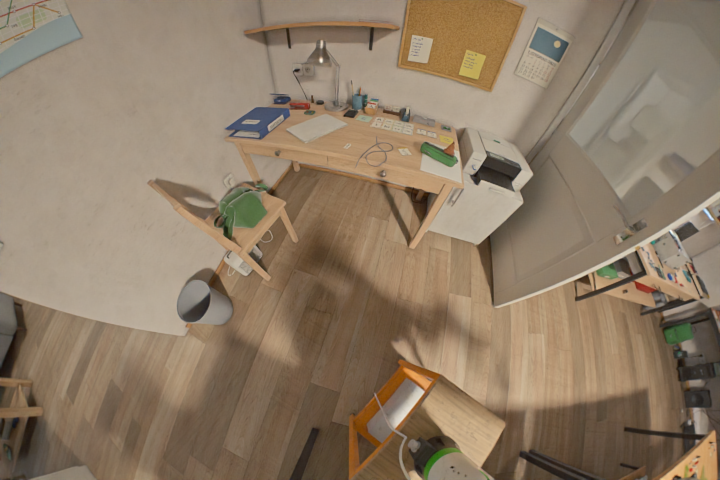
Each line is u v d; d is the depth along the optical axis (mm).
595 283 1064
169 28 381
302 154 952
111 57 251
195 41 519
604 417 577
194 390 749
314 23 652
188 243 903
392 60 907
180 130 669
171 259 798
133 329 848
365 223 1534
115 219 469
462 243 1484
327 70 1043
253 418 733
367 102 1145
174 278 830
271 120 928
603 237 495
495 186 912
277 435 699
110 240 457
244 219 872
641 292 984
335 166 967
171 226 769
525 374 902
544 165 965
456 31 667
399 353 1018
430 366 975
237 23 656
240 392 805
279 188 1701
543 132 909
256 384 848
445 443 346
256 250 1201
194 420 646
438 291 1250
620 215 396
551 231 831
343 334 1068
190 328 958
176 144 675
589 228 578
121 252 512
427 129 1060
